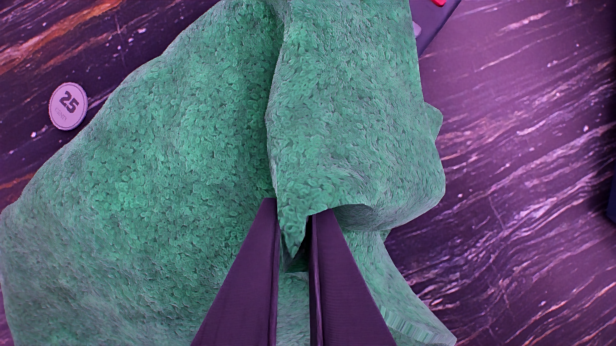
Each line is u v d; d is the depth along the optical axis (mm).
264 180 145
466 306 183
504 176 179
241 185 145
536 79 177
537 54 176
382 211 120
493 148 179
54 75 187
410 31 146
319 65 117
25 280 164
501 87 178
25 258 158
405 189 124
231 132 146
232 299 82
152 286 152
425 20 155
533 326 181
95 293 163
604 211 178
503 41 177
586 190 178
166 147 148
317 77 116
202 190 146
